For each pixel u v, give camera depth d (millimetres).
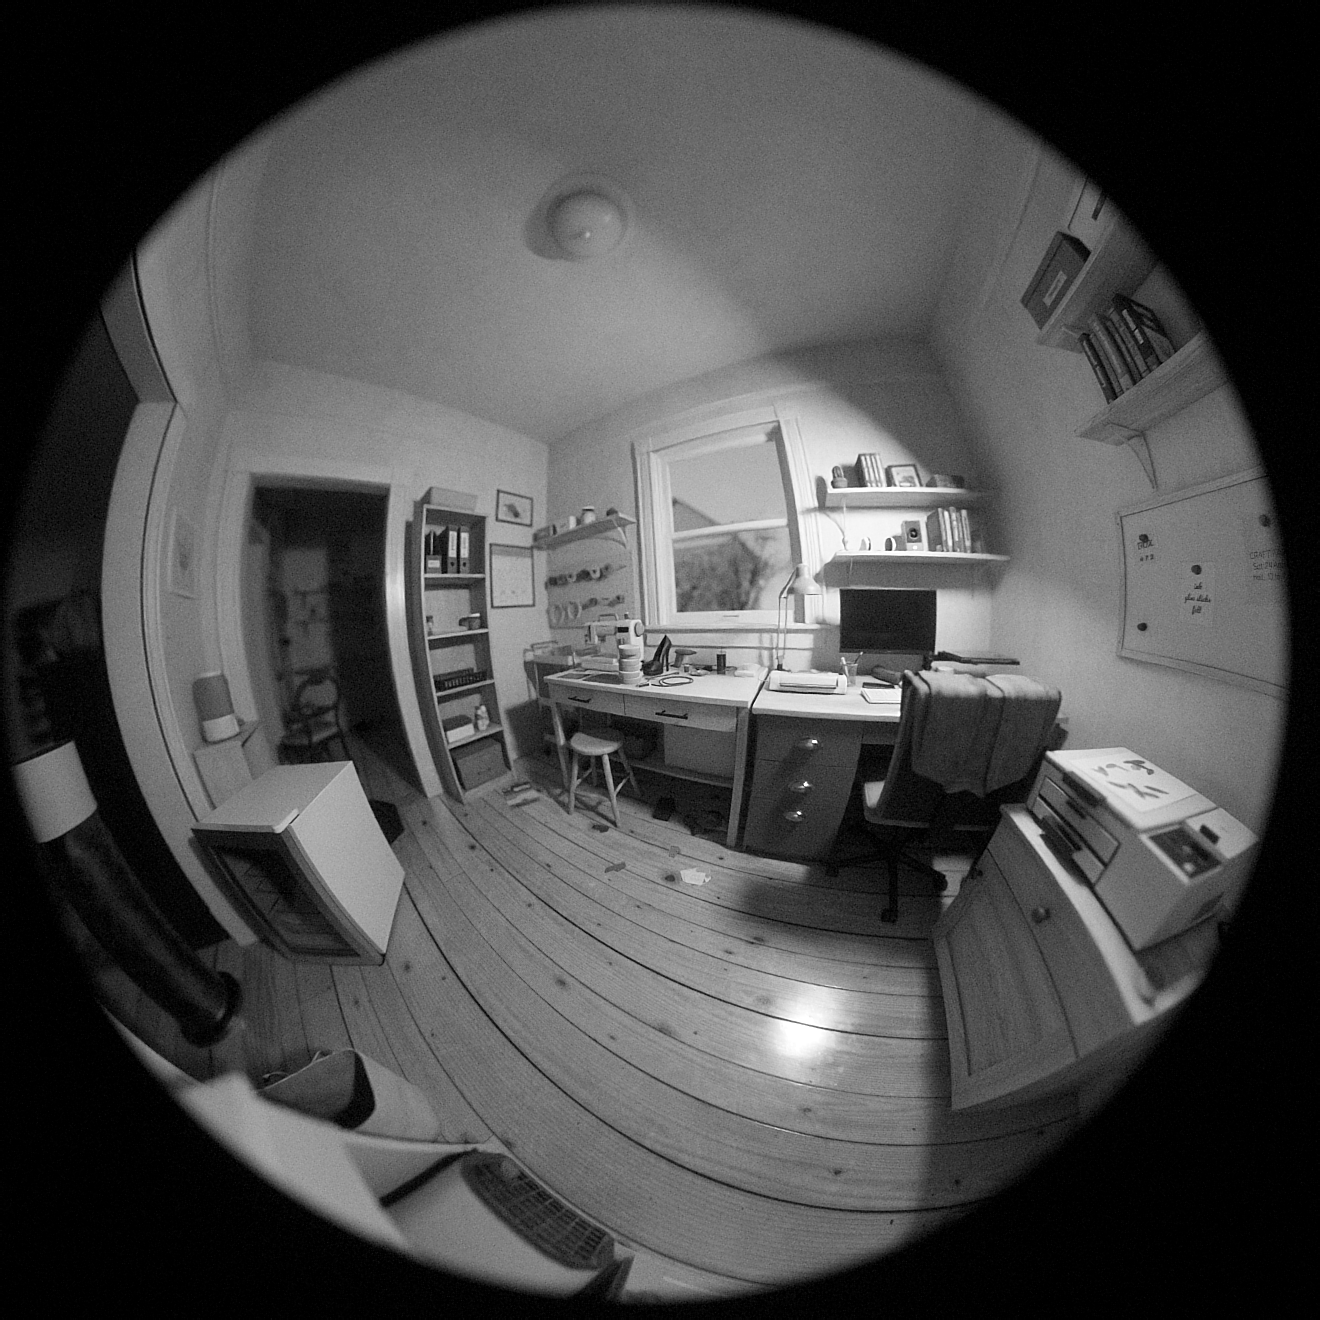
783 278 522
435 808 1277
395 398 933
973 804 366
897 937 408
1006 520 530
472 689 1715
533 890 846
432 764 1421
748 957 533
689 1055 257
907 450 836
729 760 1365
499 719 1659
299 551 1634
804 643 1333
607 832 1248
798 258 395
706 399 1353
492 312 668
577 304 739
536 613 2238
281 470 516
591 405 1636
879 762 828
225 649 409
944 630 910
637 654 1283
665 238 404
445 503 1242
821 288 513
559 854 1076
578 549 2075
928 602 833
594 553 1997
